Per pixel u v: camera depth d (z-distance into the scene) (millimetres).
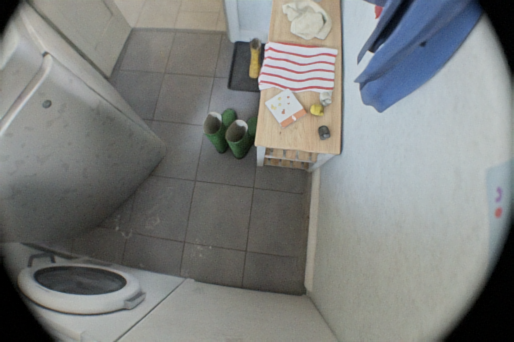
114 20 1421
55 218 897
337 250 820
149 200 1310
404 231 450
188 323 676
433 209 375
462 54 331
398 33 320
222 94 1466
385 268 496
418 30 299
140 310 737
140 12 1668
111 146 897
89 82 779
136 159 1105
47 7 933
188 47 1564
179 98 1467
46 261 979
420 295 365
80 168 820
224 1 1253
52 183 747
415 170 442
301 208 1275
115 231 1270
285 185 1309
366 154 684
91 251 1243
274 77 953
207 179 1331
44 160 660
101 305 655
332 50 962
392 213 506
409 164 465
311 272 1098
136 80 1512
